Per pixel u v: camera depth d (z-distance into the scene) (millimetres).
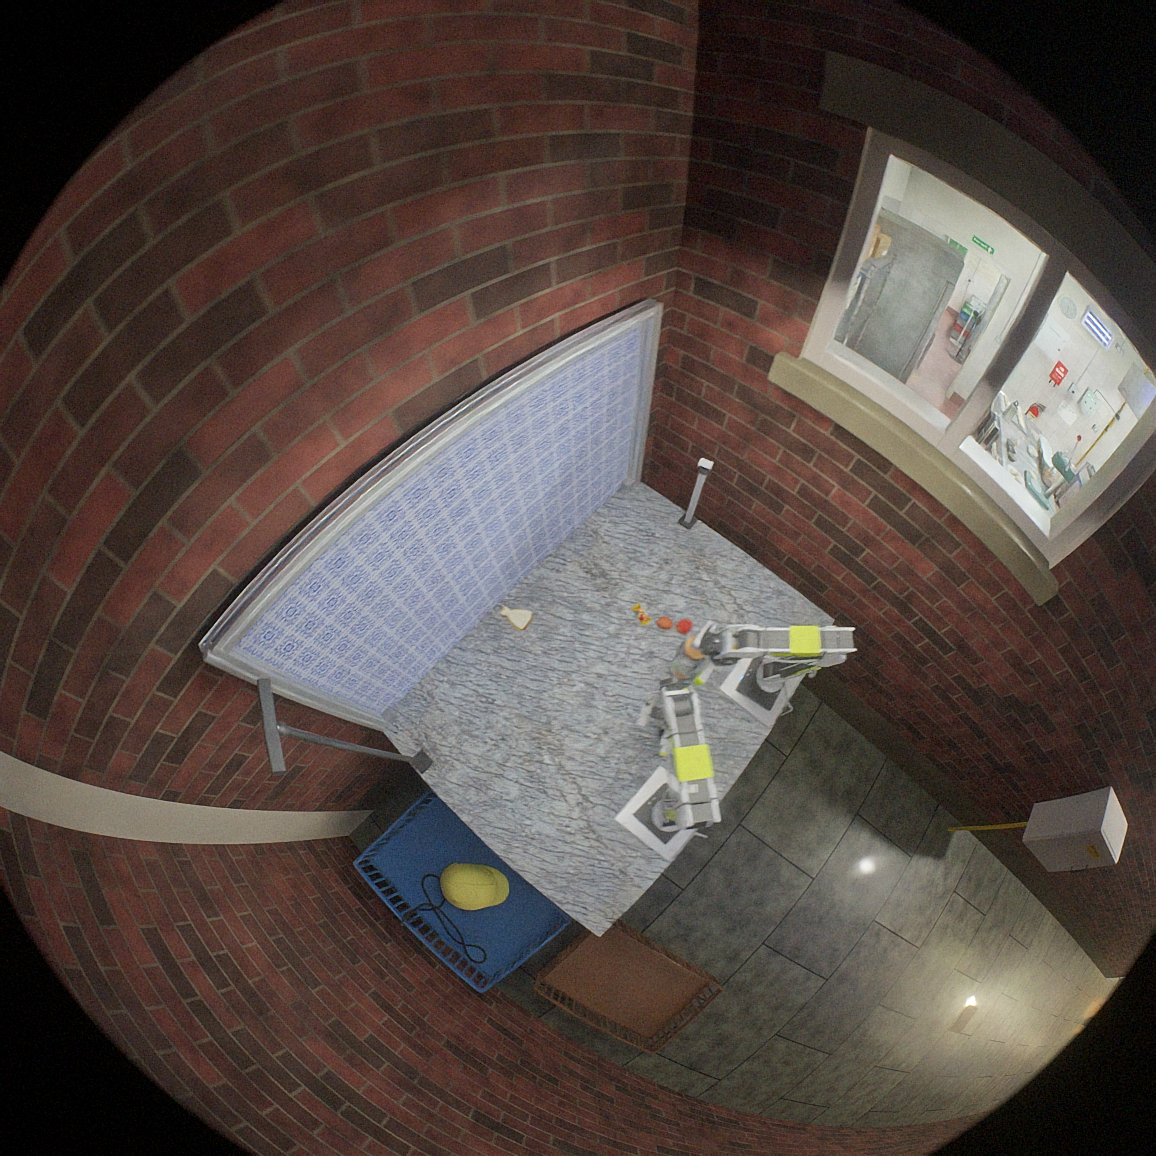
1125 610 437
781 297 866
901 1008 1066
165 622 487
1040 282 302
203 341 320
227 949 509
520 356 854
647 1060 1165
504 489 1071
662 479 1857
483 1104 536
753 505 1551
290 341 442
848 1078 815
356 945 1035
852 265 676
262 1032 325
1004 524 738
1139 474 287
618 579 1485
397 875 1402
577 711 1278
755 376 1130
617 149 547
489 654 1361
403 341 608
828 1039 1076
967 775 1419
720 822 1844
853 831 1754
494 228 556
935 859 1580
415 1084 496
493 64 248
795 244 713
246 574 620
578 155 516
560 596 1456
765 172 590
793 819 1823
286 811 1152
